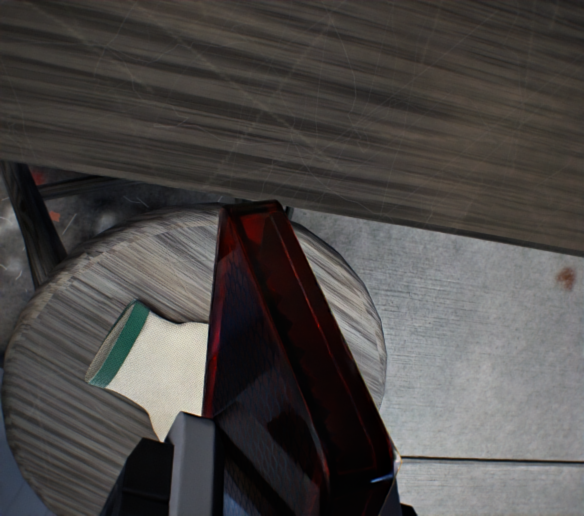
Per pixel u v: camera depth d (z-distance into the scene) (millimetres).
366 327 696
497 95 265
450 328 1280
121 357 611
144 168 238
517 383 1361
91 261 606
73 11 217
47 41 218
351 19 241
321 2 237
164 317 638
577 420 1435
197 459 121
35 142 226
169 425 653
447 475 1383
